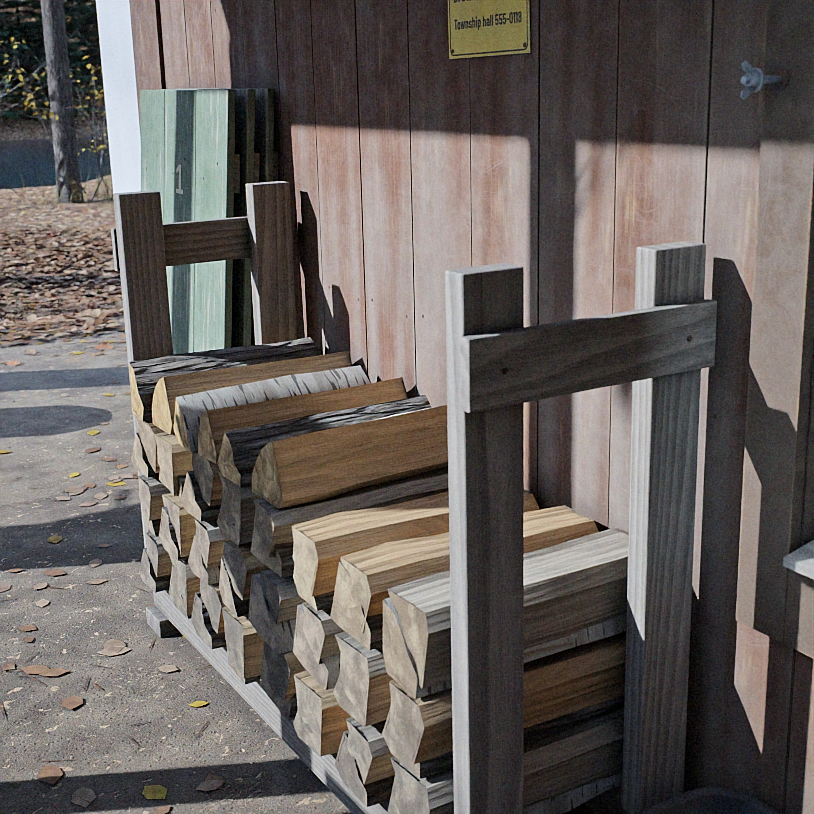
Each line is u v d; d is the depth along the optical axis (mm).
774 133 1446
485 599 1492
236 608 2115
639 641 1663
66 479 3670
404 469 2031
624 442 1812
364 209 2396
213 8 2880
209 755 2160
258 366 2394
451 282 1391
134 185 4335
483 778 1556
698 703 1762
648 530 1613
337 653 1866
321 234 2575
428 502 1955
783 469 1519
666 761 1734
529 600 1605
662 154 1645
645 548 1621
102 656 2540
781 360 1493
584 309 1846
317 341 2677
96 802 2028
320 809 1993
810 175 1410
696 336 1553
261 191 2563
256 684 2196
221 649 2335
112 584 2900
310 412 2219
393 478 2026
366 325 2470
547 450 1988
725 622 1685
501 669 1531
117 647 2571
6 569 3005
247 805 2009
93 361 5195
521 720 1569
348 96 2378
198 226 2547
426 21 2097
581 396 1887
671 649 1688
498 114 1956
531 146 1894
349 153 2411
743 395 1587
